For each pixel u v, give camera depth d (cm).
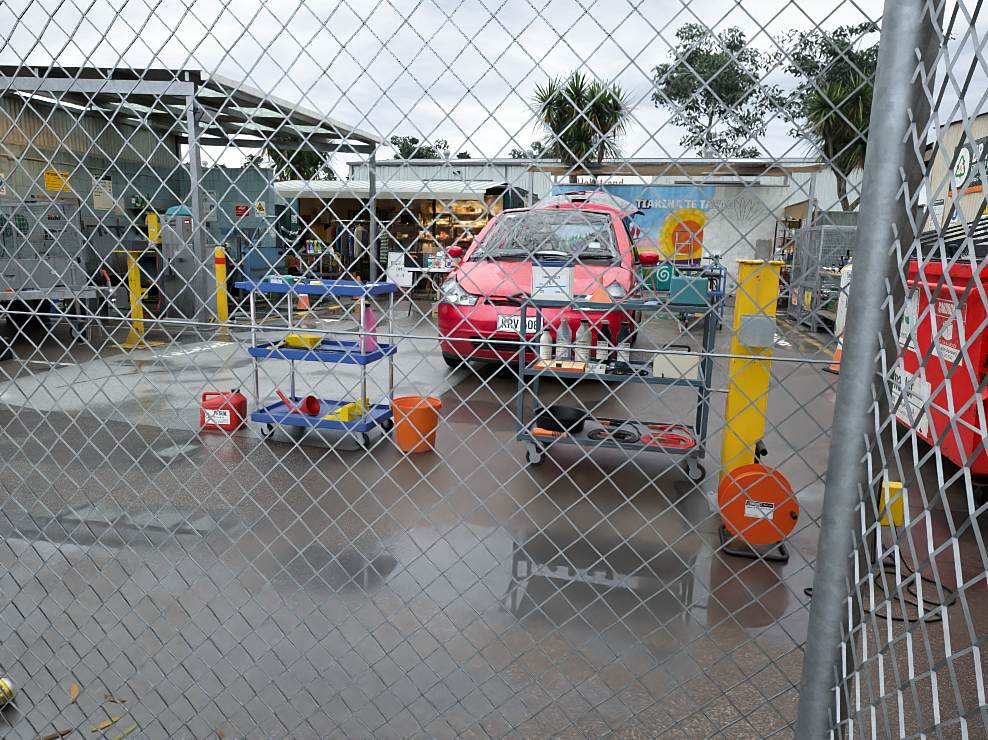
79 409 438.5
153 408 446.0
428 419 365.1
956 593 53.7
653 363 335.0
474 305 543.1
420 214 1873.2
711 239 1635.4
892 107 73.4
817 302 954.8
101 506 284.3
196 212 798.5
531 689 174.9
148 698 167.7
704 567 244.3
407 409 360.4
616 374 330.8
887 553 69.7
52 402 454.6
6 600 210.3
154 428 400.3
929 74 67.0
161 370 570.8
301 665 182.2
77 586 219.7
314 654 187.2
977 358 296.3
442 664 184.3
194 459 346.9
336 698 169.5
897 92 73.0
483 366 628.9
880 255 76.0
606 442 335.5
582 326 362.8
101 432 389.4
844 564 82.7
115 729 156.9
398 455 362.2
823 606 85.0
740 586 231.3
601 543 261.8
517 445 385.8
